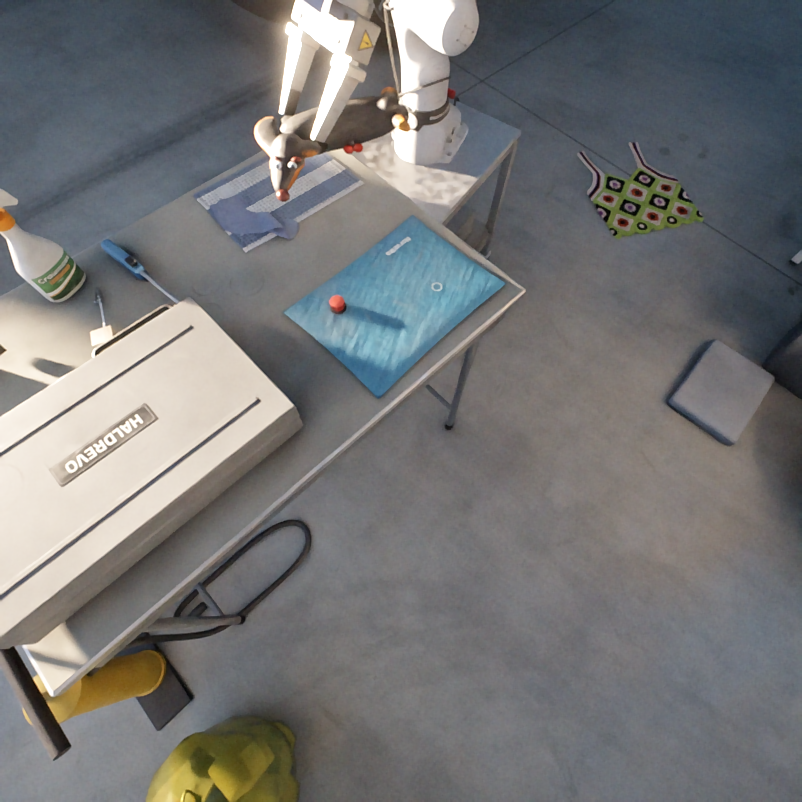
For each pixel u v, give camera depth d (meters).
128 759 1.164
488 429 1.568
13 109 2.145
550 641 1.308
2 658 0.858
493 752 1.197
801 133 2.279
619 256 1.907
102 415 0.698
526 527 1.437
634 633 1.325
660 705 1.254
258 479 0.766
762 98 2.385
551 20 2.613
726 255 1.931
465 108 1.361
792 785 1.191
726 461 1.552
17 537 0.622
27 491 0.648
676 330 1.765
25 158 2.017
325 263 0.957
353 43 0.535
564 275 1.856
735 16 2.701
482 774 1.177
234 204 1.008
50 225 1.867
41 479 0.655
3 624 0.579
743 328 1.780
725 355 1.678
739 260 1.922
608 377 1.669
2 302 0.890
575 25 2.601
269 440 0.739
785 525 1.469
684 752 1.212
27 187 1.948
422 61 1.056
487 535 1.423
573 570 1.390
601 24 2.615
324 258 0.963
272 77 2.310
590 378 1.664
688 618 1.346
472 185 1.231
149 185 1.977
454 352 0.885
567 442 1.559
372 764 1.178
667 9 2.705
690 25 2.644
